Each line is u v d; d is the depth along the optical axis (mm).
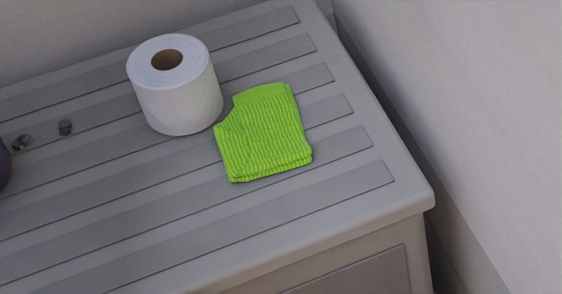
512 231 1356
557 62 998
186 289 1354
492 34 1135
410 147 1707
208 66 1466
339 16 1818
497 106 1215
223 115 1528
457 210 1581
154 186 1454
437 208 1699
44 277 1365
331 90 1559
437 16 1293
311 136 1505
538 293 1357
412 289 1610
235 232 1400
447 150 1499
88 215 1426
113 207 1433
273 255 1384
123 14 1650
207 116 1500
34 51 1625
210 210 1427
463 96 1324
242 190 1443
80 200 1438
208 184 1451
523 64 1084
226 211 1426
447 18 1259
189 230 1407
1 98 1561
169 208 1427
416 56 1456
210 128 1517
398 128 1734
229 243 1390
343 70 1584
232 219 1413
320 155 1479
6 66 1622
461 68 1286
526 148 1178
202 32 1639
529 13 1015
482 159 1355
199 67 1450
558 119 1053
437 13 1289
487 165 1344
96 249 1389
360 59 1797
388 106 1739
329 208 1426
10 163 1440
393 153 1483
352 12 1714
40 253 1385
